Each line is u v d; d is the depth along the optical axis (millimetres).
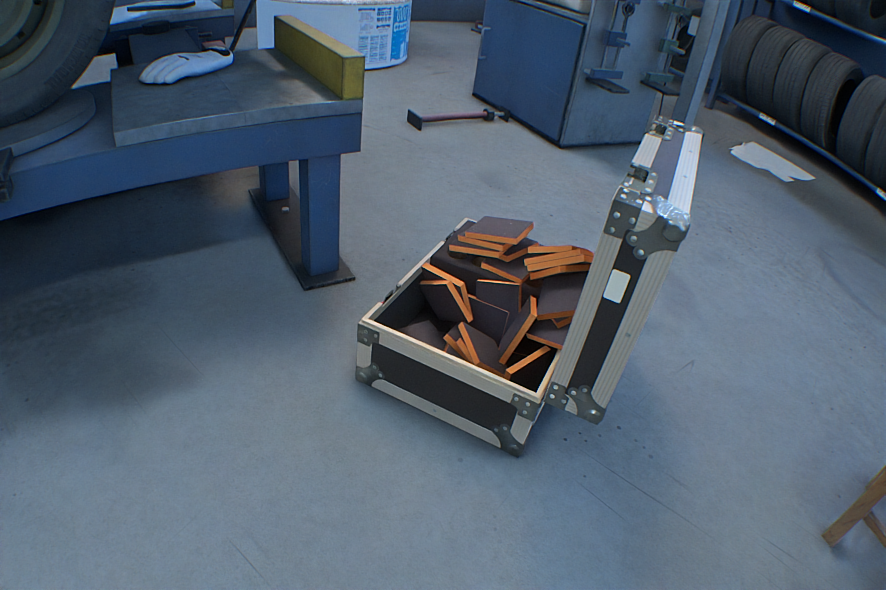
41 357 1098
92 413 1001
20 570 756
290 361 1143
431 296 1175
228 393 1066
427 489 939
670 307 1395
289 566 819
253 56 1306
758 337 1336
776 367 1251
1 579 738
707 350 1275
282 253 1436
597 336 762
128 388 1055
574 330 776
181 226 1512
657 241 632
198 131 968
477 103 2521
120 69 1224
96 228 1489
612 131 2214
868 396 1201
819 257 1752
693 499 951
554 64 2020
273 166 1549
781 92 2532
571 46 1904
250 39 3344
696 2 3002
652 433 1065
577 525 903
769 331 1362
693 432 1073
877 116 2037
